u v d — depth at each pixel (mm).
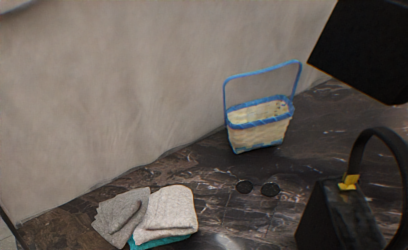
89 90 837
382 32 655
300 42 960
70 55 765
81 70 795
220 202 831
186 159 1014
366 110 905
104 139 955
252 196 810
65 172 982
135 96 887
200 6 790
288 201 762
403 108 862
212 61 909
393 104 693
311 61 816
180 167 994
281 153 891
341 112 934
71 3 693
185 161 1008
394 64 657
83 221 957
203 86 951
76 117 887
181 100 959
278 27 895
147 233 769
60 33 727
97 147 969
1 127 825
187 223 736
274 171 849
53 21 708
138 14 750
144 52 817
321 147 857
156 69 869
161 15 779
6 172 923
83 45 759
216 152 990
